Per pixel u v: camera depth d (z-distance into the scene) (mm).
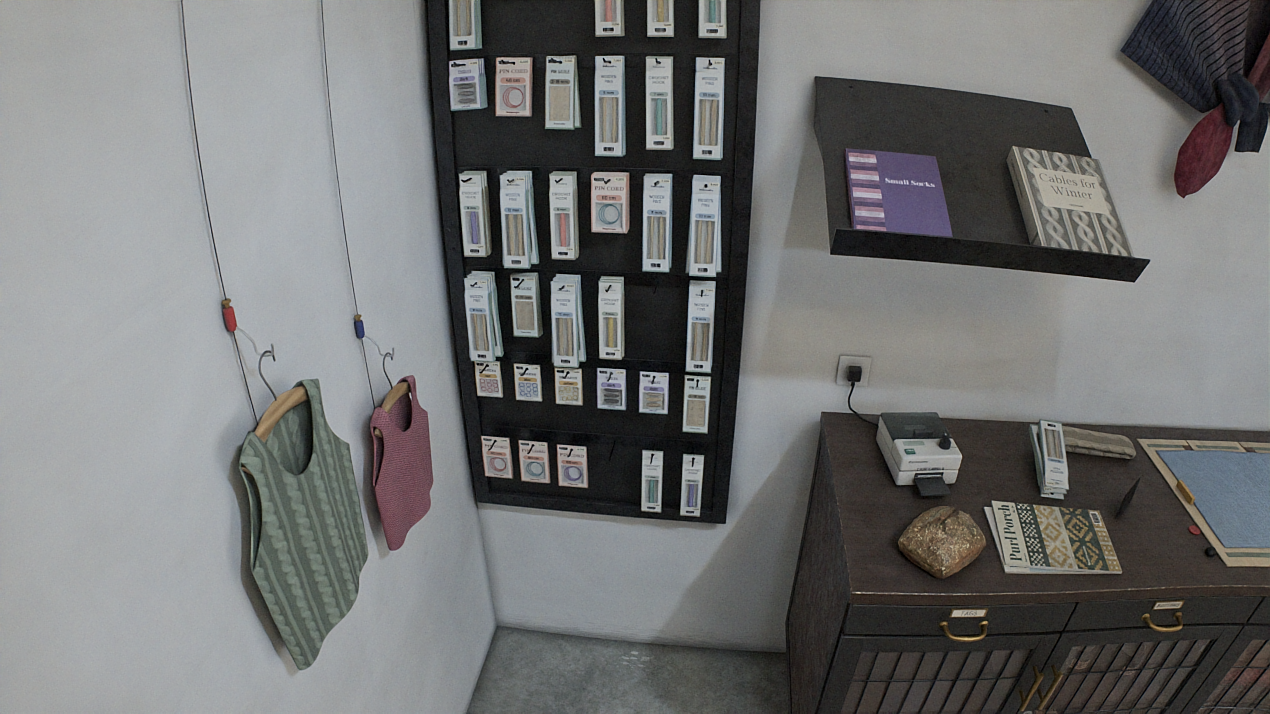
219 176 919
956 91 1493
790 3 1470
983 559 1354
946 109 1463
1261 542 1285
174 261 842
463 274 1835
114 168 704
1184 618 1254
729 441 1960
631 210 1716
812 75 1539
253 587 1047
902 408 1895
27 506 596
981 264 1243
